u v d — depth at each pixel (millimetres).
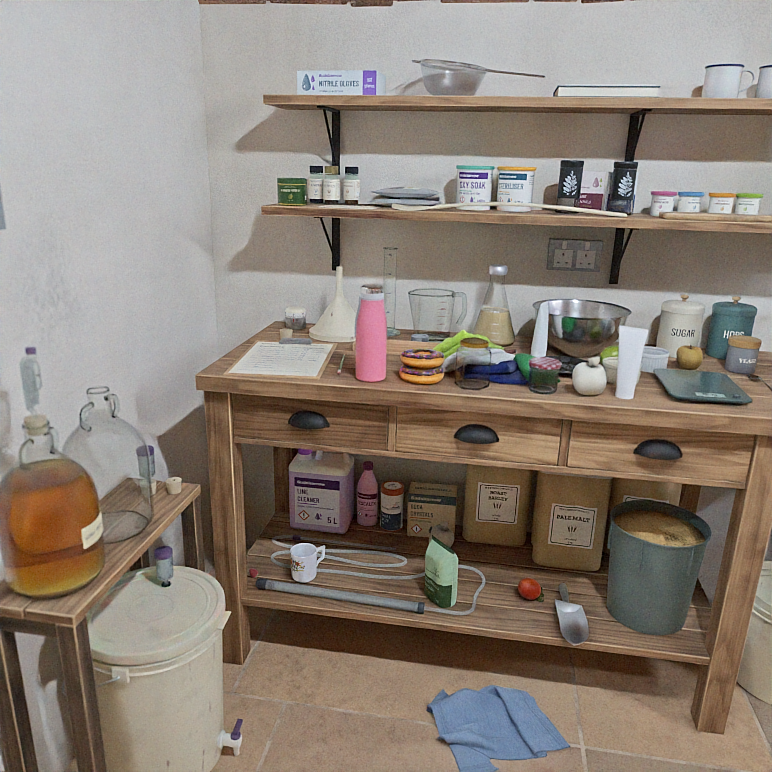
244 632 1891
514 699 1755
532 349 1784
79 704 1259
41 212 1340
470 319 2078
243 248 2132
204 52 1974
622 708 1781
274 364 1695
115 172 1583
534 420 1551
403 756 1622
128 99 1614
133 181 1663
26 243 1304
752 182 1834
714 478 1521
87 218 1490
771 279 1899
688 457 1517
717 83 1655
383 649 1977
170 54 1795
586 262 1926
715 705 1680
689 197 1778
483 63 1858
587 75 1824
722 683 1659
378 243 2056
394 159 1974
